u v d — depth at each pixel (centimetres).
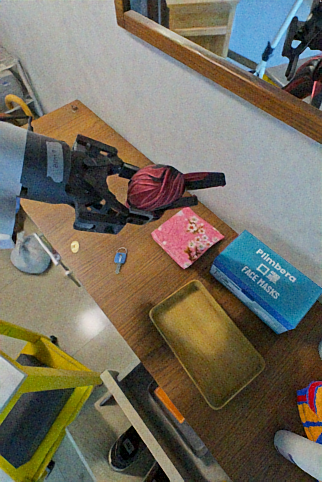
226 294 55.1
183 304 54.0
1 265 159.8
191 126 53.8
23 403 97.5
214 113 46.9
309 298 46.8
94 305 147.0
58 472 112.6
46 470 106.0
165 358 49.4
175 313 53.1
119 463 63.8
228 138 47.9
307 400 44.3
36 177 26.5
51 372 67.0
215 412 45.2
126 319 53.0
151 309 51.5
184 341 50.5
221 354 49.3
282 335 51.0
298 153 38.9
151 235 62.3
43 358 114.1
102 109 81.5
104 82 70.4
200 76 44.3
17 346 137.3
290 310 45.8
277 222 51.4
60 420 103.2
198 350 49.7
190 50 40.5
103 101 77.6
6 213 25.8
